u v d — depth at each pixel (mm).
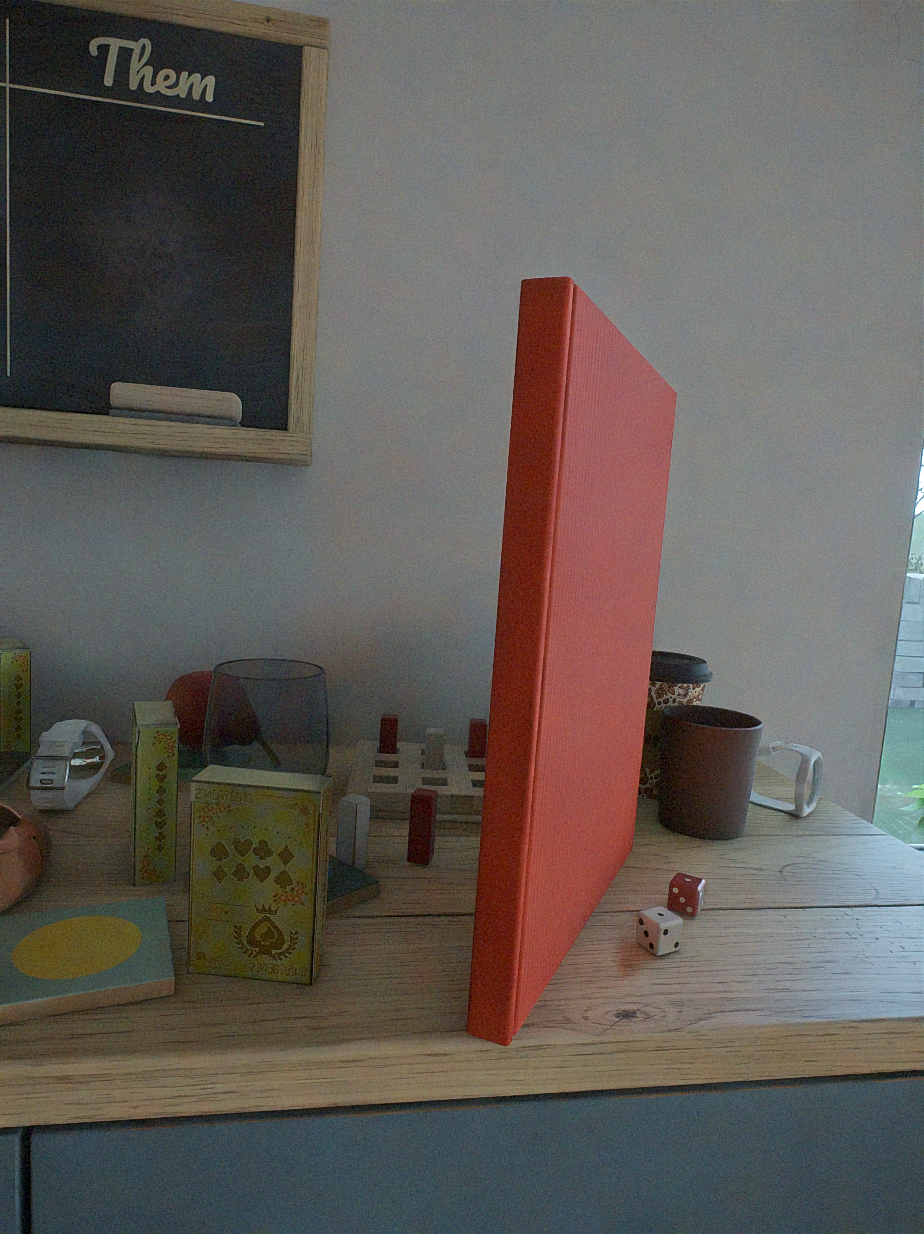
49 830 515
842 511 813
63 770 533
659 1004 368
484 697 773
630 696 481
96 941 373
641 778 656
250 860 359
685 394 767
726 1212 367
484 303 723
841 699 841
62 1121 308
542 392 300
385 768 621
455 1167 340
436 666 761
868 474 813
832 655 832
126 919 394
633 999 371
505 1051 336
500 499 749
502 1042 330
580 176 724
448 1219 343
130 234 655
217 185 661
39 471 679
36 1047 311
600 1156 352
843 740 848
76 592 697
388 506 732
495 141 707
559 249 729
